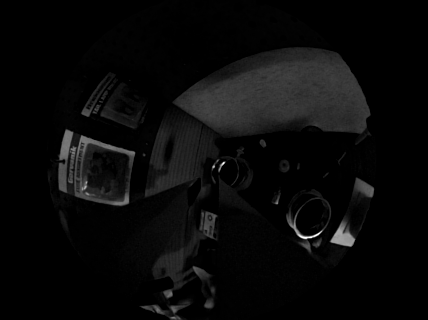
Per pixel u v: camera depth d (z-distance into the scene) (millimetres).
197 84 154
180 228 225
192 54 75
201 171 294
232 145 373
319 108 107
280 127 239
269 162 269
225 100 192
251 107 196
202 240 289
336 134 122
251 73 110
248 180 257
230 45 58
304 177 189
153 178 184
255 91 147
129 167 123
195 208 272
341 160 106
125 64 63
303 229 107
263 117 220
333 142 131
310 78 64
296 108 146
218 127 324
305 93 99
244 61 91
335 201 97
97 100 62
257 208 256
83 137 54
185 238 234
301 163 202
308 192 143
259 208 252
